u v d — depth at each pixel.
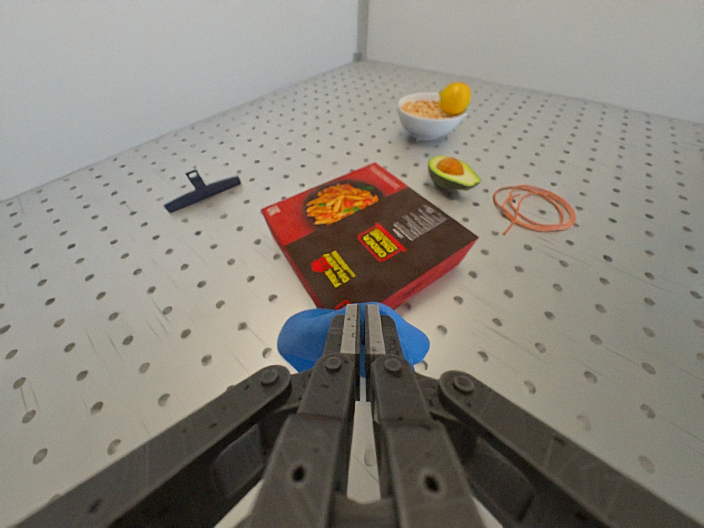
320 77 0.845
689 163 0.460
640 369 0.236
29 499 0.189
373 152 0.512
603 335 0.259
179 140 0.573
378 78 0.821
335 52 0.877
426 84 0.771
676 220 0.364
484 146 0.516
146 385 0.240
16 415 0.226
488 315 0.277
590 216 0.374
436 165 0.415
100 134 0.503
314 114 0.645
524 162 0.474
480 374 0.238
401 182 0.342
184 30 0.523
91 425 0.220
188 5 0.507
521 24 0.647
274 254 0.343
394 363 0.065
